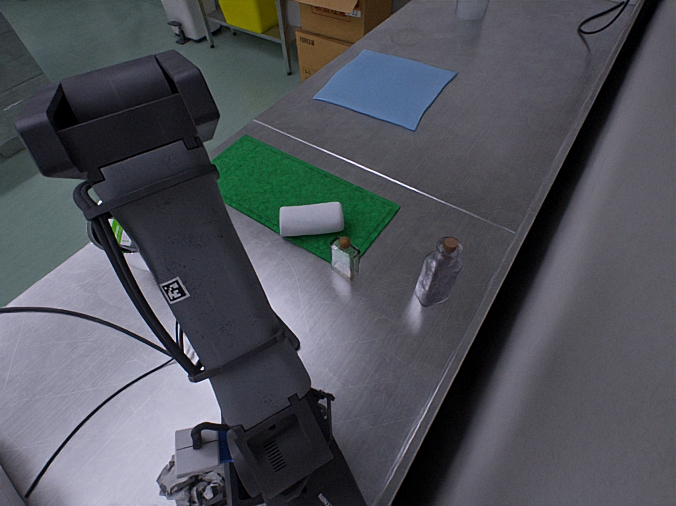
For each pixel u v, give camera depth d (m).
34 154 0.160
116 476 0.449
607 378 0.200
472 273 0.597
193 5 2.779
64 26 3.290
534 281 0.615
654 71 0.587
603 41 1.025
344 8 1.857
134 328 0.565
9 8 3.601
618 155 0.502
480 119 0.839
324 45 2.198
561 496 0.181
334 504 0.282
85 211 0.175
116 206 0.174
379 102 0.890
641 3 1.023
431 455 0.682
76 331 0.567
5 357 0.547
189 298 0.199
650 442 0.141
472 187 0.712
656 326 0.181
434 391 0.435
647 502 0.126
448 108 0.870
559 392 0.254
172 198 0.186
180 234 0.192
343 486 0.288
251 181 0.744
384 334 0.542
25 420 0.492
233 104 2.429
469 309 0.560
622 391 0.179
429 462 0.659
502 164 0.747
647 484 0.131
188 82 0.177
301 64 2.411
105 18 3.355
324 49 2.218
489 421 0.399
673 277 0.190
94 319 0.570
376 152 0.787
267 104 2.412
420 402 0.484
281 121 0.868
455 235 0.645
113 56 2.907
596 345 0.237
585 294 0.315
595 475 0.163
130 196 0.175
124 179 0.175
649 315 0.193
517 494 0.231
